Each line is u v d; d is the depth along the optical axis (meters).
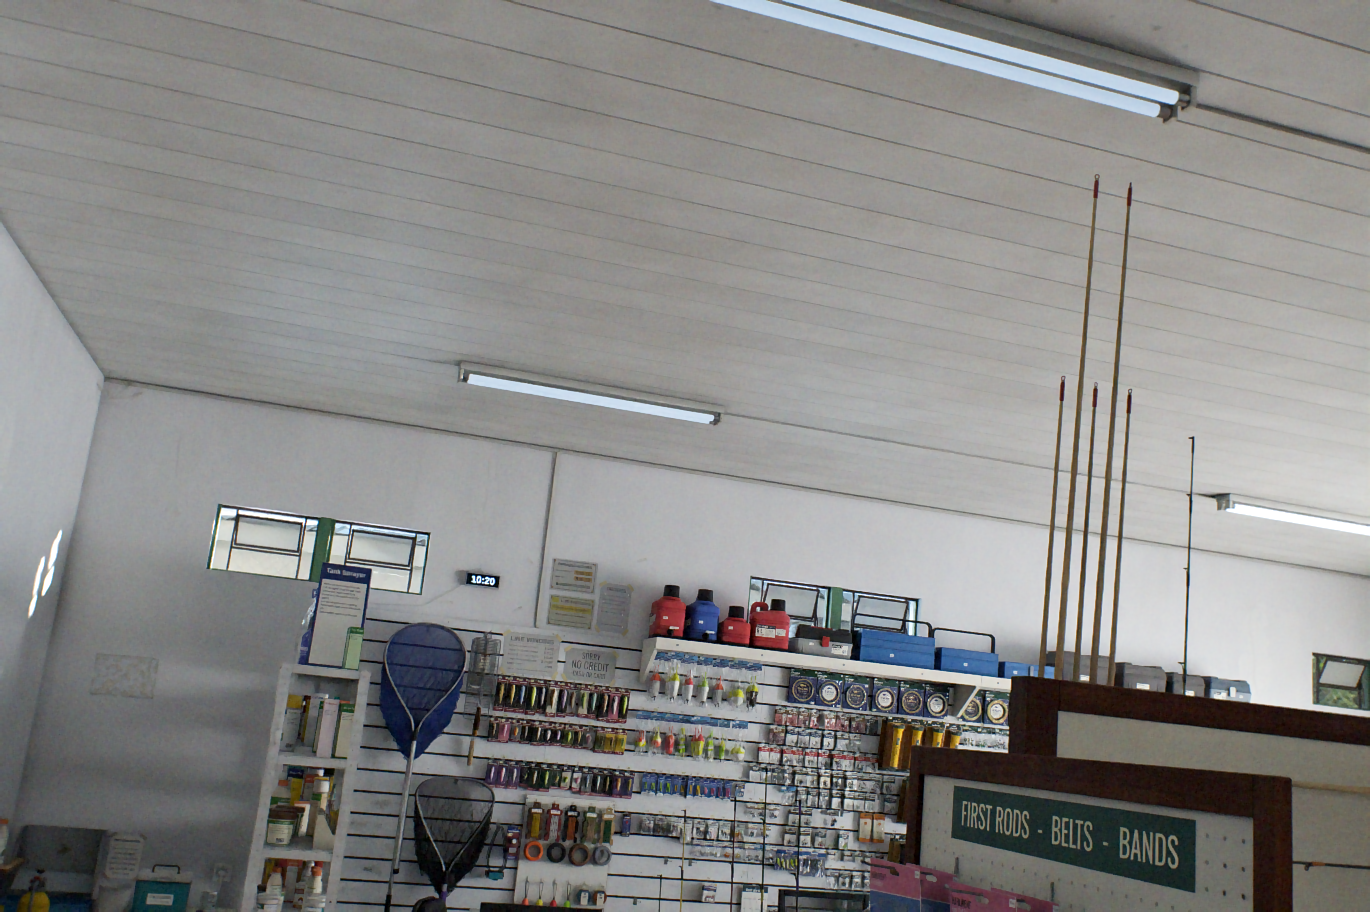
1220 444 5.596
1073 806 1.441
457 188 3.657
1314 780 1.704
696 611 6.851
